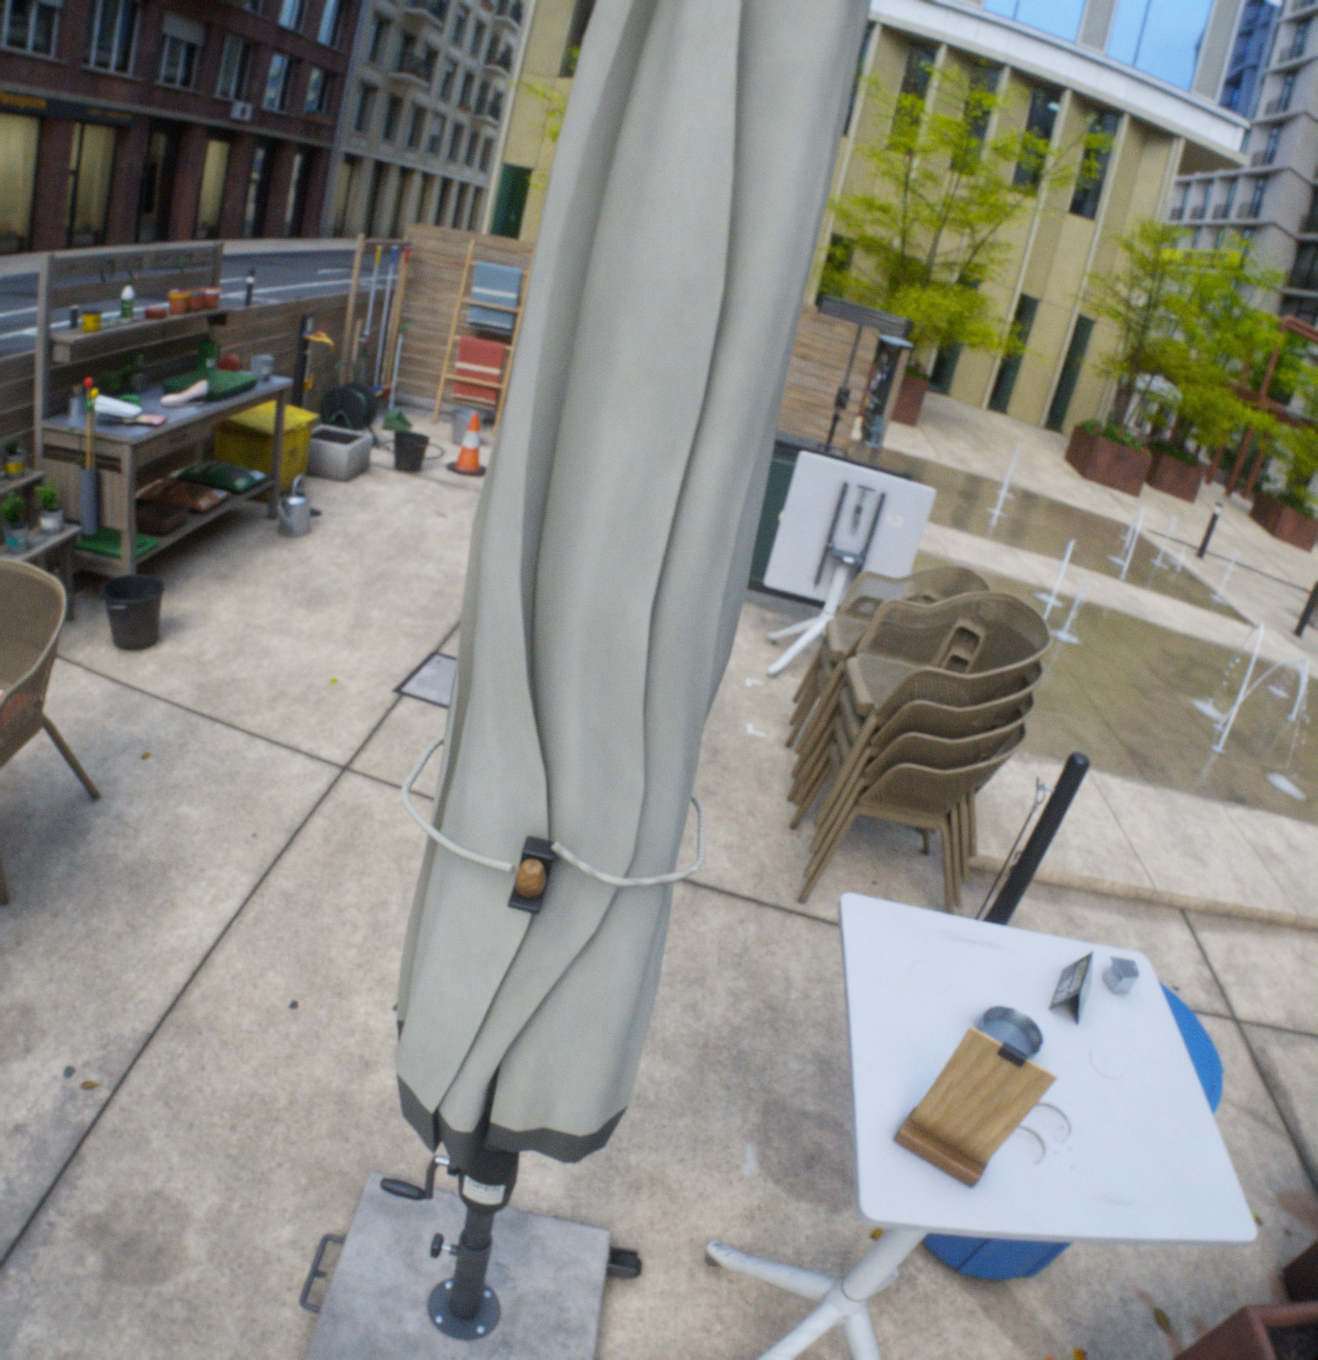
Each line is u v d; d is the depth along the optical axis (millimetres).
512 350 7796
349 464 5992
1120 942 3183
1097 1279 1810
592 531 662
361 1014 2227
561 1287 1590
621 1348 1550
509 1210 1736
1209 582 10043
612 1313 1625
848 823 2928
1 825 2402
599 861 805
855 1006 1168
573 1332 1498
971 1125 915
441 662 4041
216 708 3304
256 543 4789
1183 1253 1884
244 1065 1972
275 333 5857
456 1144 963
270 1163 1753
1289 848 4033
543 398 644
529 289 639
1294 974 3143
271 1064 2001
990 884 3391
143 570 4194
